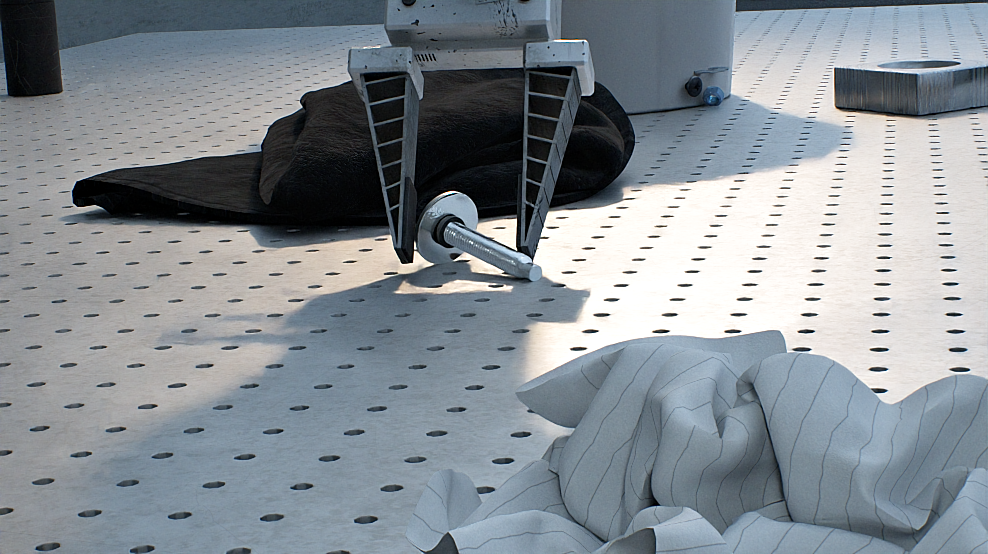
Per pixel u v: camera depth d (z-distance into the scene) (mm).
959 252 770
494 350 647
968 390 402
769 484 420
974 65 1213
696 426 399
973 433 404
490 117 932
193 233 905
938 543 361
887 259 763
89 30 2479
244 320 712
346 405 587
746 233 833
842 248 790
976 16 1934
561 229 866
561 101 783
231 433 563
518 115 941
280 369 636
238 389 613
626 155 990
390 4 798
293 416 578
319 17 3397
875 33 1797
